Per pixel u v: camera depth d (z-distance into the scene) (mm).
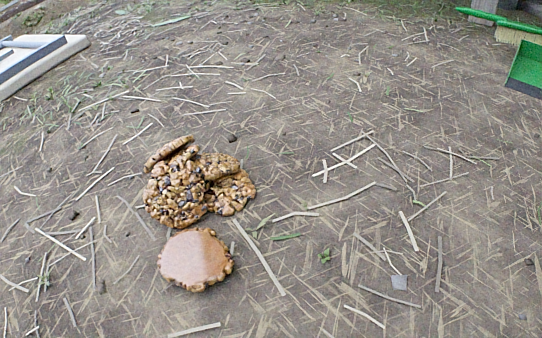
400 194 457
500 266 363
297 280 381
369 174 489
